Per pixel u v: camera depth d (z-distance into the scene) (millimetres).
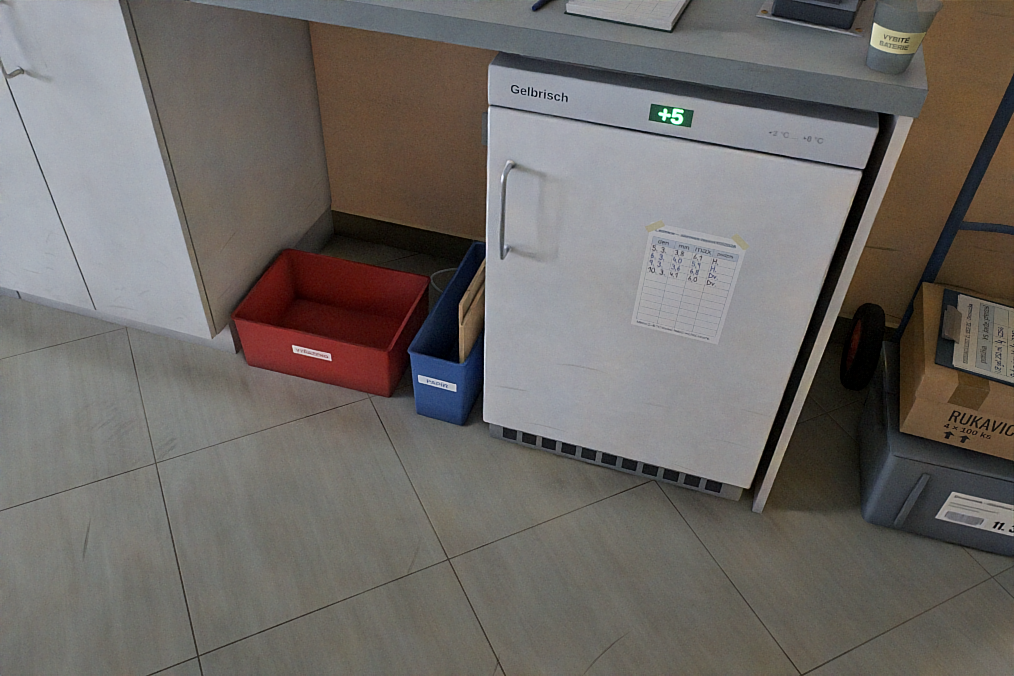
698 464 1611
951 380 1399
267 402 1846
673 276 1350
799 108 1140
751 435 1521
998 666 1441
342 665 1408
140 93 1457
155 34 1446
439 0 1218
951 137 1661
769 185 1201
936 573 1574
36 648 1415
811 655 1446
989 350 1451
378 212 2229
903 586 1551
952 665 1440
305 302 2094
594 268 1389
